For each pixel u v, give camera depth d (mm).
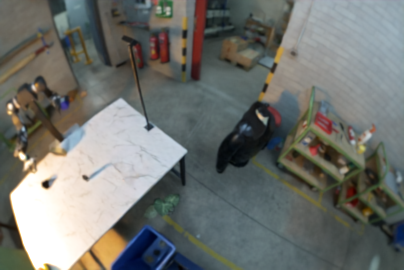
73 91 2254
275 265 1082
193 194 1522
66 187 713
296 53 1207
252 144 1288
